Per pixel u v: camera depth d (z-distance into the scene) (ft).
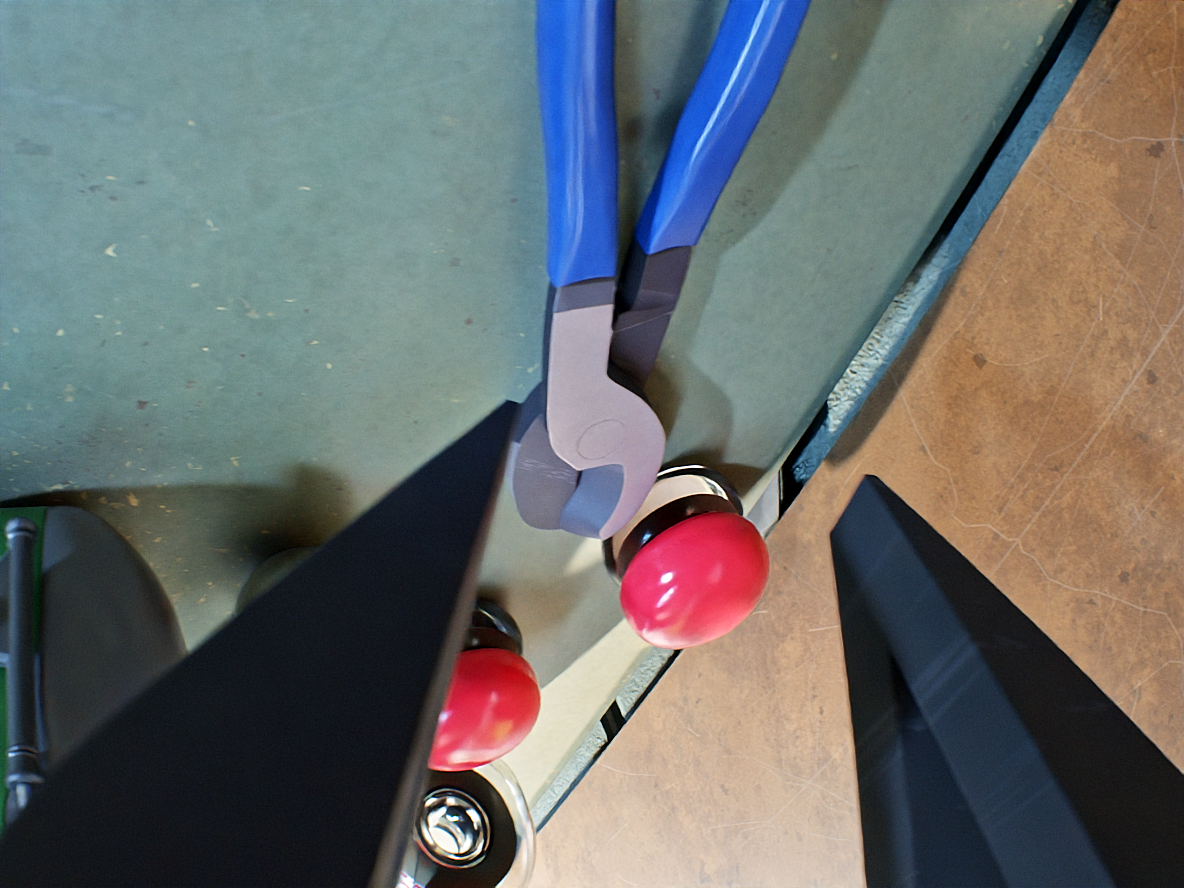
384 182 0.586
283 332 0.641
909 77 0.679
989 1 0.646
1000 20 0.664
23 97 0.441
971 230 0.847
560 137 0.558
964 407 0.787
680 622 0.886
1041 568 0.712
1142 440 0.629
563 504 0.870
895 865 0.255
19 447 0.611
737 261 0.763
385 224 0.610
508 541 0.929
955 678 0.239
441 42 0.529
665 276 0.708
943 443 0.808
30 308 0.538
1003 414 0.750
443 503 0.235
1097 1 0.695
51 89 0.446
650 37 0.579
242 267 0.589
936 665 0.250
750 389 0.898
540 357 0.759
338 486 0.778
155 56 0.462
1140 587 0.627
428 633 0.192
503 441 0.271
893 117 0.705
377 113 0.548
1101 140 0.651
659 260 0.690
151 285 0.568
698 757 1.116
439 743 0.895
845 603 0.312
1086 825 0.177
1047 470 0.709
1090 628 0.666
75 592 0.547
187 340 0.611
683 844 1.137
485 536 0.269
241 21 0.470
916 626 0.264
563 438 0.758
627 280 0.716
